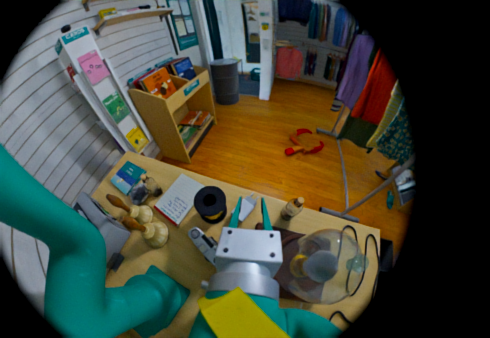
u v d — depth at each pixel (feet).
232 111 7.053
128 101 2.588
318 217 0.965
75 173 2.866
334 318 0.415
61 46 1.060
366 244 0.632
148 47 3.512
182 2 3.862
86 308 0.247
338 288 0.556
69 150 2.621
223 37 7.452
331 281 0.617
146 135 3.203
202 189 1.134
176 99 3.620
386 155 1.232
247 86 8.753
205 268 0.962
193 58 6.208
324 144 4.581
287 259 0.786
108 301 0.392
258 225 0.999
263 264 0.378
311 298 0.554
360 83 1.992
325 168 3.980
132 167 1.790
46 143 2.026
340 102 3.637
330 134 4.601
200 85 4.418
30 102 1.440
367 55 1.348
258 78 9.467
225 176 4.751
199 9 4.445
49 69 1.530
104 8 1.743
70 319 0.181
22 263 0.469
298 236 0.839
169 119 3.820
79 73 1.490
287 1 3.066
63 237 0.275
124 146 2.859
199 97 5.687
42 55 1.244
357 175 3.398
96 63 1.638
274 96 7.394
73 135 2.600
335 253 0.735
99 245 0.428
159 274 0.920
